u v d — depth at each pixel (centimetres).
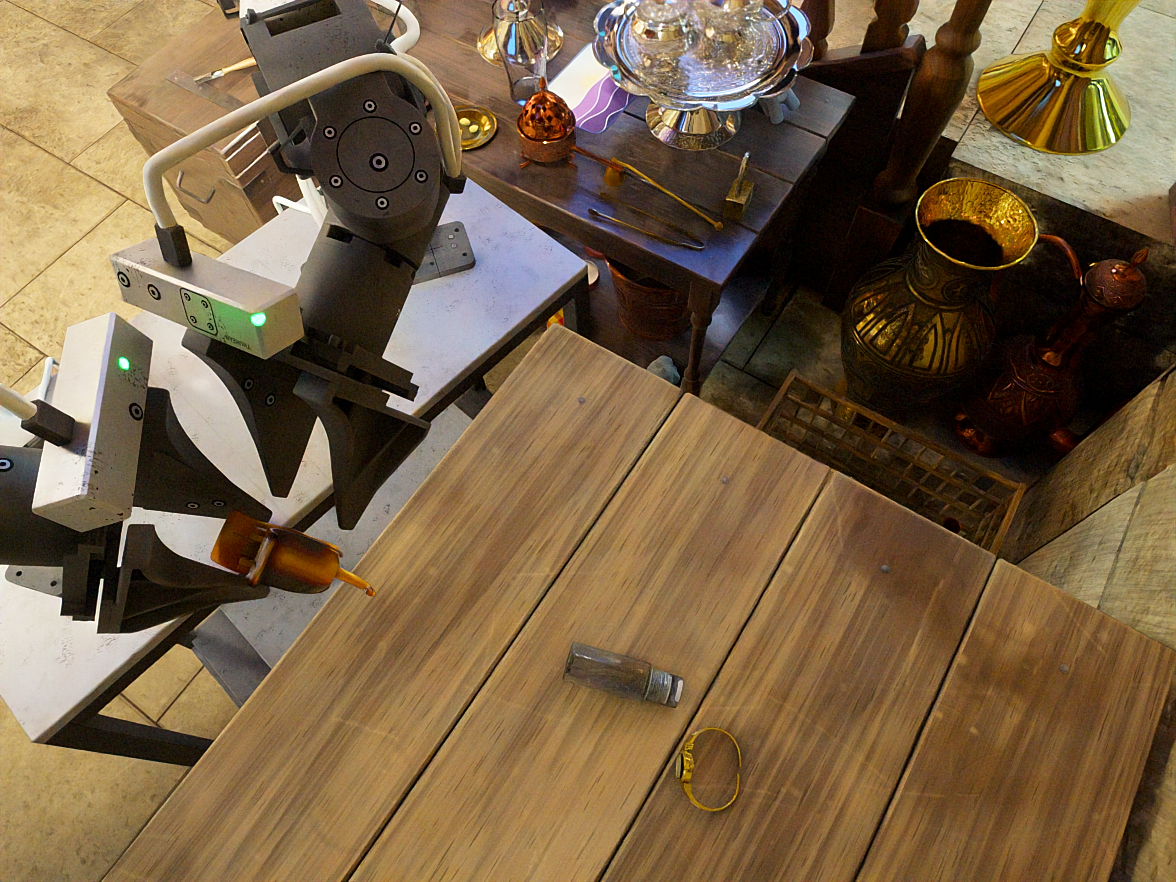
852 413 171.4
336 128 33.9
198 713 150.0
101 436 30.0
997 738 64.3
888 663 67.4
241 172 165.3
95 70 239.4
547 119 128.5
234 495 44.2
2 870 138.2
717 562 72.0
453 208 95.1
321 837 62.4
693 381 148.8
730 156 128.9
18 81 238.4
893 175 151.4
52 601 73.6
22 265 203.7
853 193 162.1
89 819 141.8
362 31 40.1
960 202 129.5
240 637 134.5
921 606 69.6
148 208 211.9
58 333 193.0
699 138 129.2
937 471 144.2
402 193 34.6
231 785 64.4
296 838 62.4
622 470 76.6
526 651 68.8
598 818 62.5
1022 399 148.9
